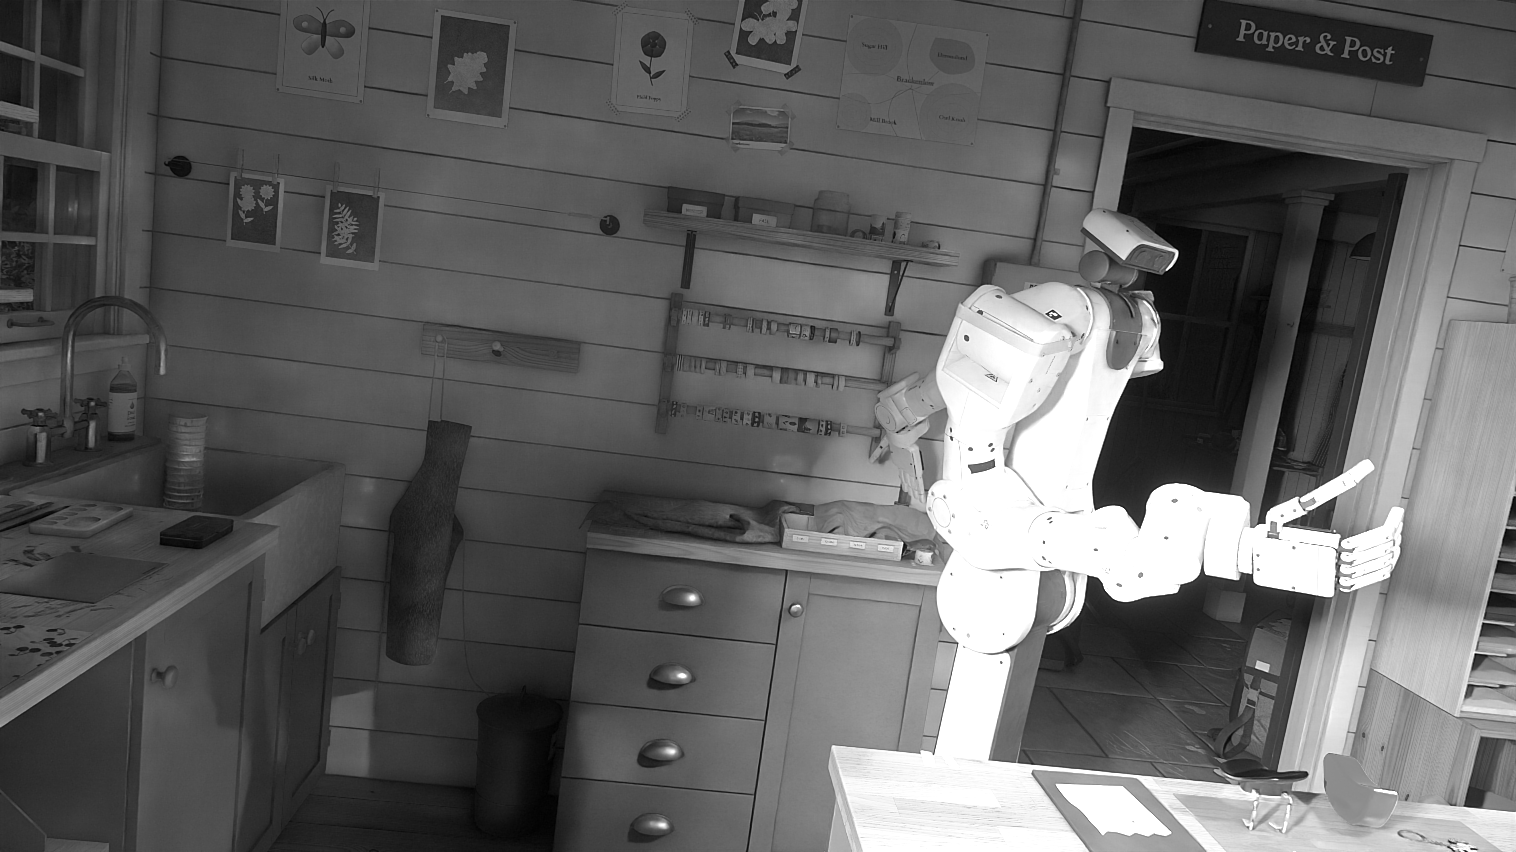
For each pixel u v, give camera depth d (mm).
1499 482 2562
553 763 2831
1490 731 2549
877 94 2608
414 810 2681
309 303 2603
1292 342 5351
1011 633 1544
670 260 2642
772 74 2587
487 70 2542
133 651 1533
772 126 2605
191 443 2329
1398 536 1122
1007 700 1627
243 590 1890
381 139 2553
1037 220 2684
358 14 2504
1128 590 1269
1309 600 3128
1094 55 2628
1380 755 2853
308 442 2656
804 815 2449
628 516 2390
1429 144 2701
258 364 2618
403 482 2687
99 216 2355
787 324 2619
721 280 2658
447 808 2711
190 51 2495
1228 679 4604
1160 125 2715
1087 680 4344
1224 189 6021
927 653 2398
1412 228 2811
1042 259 2701
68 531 1725
